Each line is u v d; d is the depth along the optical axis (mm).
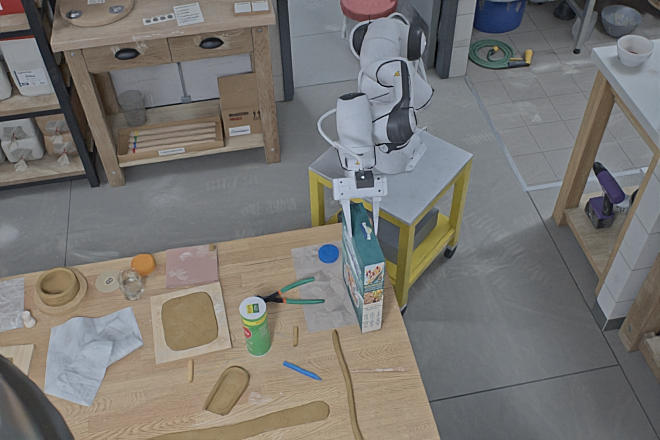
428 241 2873
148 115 3565
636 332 2664
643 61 2492
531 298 2939
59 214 3306
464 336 2821
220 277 2047
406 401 1774
